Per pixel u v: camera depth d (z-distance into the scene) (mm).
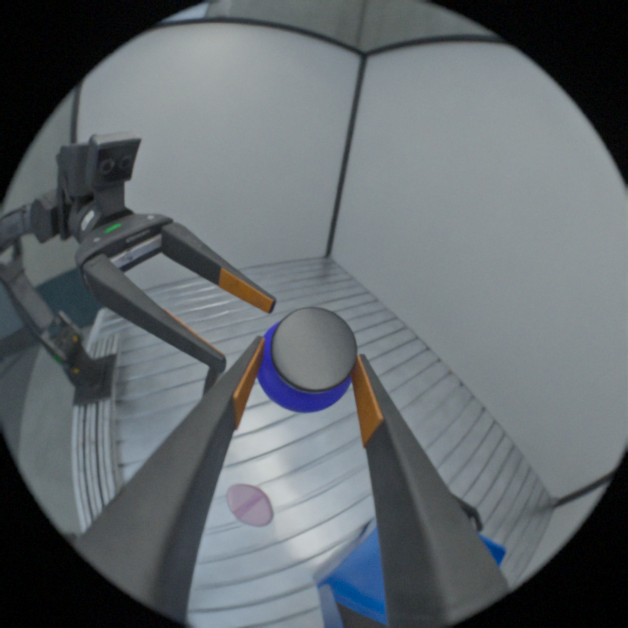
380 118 494
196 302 629
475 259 423
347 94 500
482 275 417
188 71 241
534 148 182
